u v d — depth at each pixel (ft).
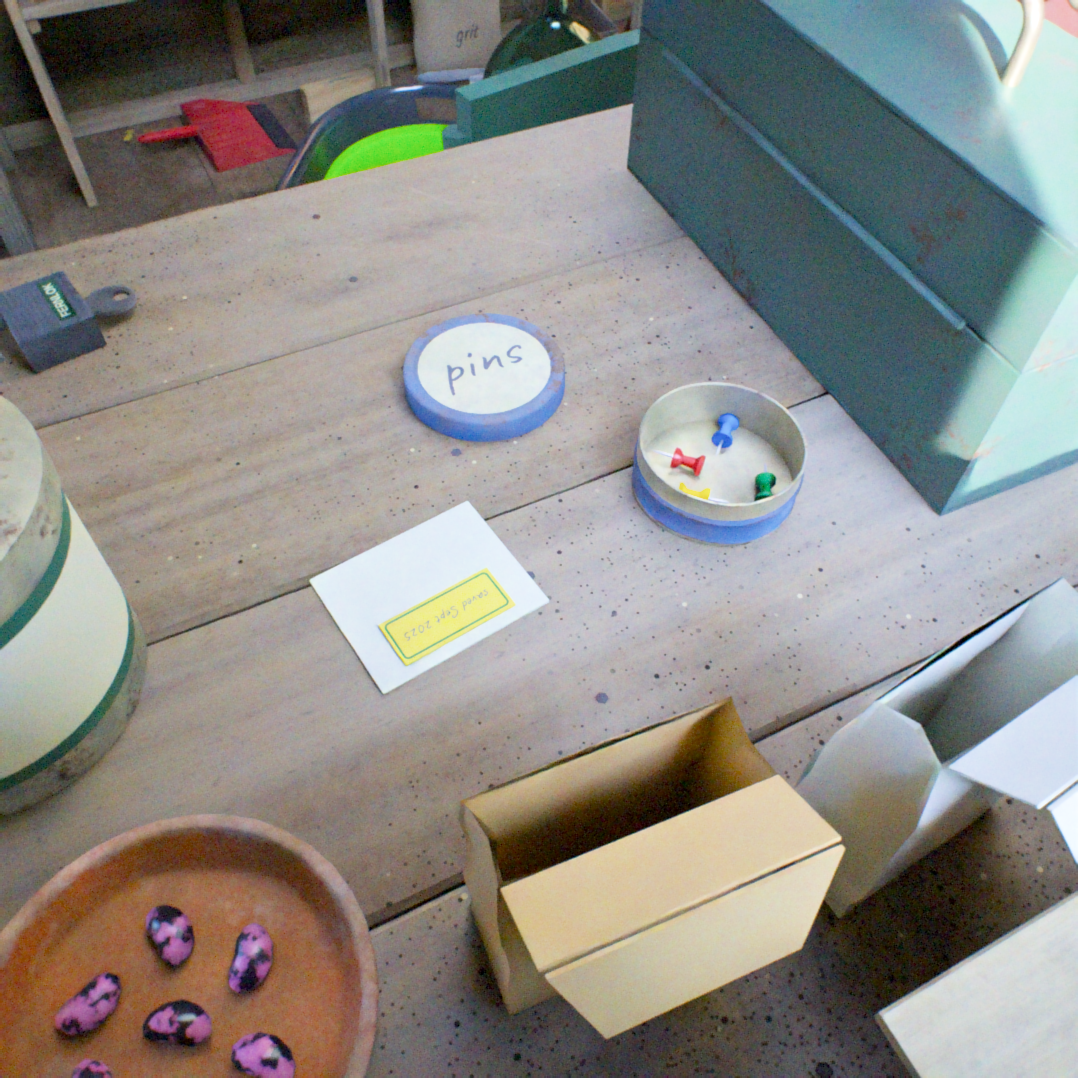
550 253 1.689
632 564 1.277
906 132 1.161
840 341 1.413
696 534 1.289
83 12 6.534
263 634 1.201
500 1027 0.934
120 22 6.679
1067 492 1.369
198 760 1.097
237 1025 0.915
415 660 1.171
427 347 1.478
